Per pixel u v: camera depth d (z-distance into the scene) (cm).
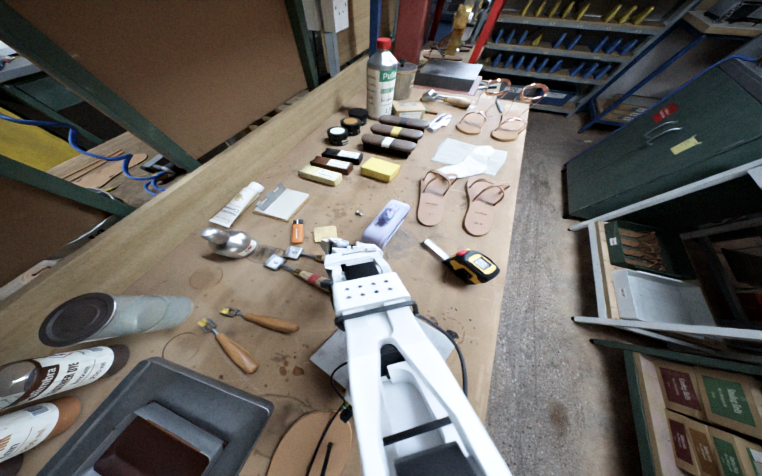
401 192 46.5
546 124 220.9
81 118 141.1
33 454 23.3
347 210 43.5
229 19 35.5
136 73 28.8
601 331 108.1
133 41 27.2
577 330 108.3
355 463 23.1
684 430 70.2
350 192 46.4
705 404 68.7
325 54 60.9
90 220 31.4
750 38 129.1
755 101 79.2
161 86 31.7
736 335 61.5
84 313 21.7
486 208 43.0
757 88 80.4
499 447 83.8
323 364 27.1
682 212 113.5
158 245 35.2
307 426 24.2
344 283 13.3
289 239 39.4
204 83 36.5
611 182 122.7
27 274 37.9
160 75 31.0
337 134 52.3
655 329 79.1
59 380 21.8
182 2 29.6
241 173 43.9
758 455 59.5
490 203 43.8
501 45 189.6
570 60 199.5
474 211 42.5
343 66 97.3
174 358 28.5
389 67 49.1
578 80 195.9
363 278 13.6
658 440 71.7
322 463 22.5
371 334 10.5
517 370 98.4
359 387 8.6
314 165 49.5
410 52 78.5
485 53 214.1
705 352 89.5
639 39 173.7
